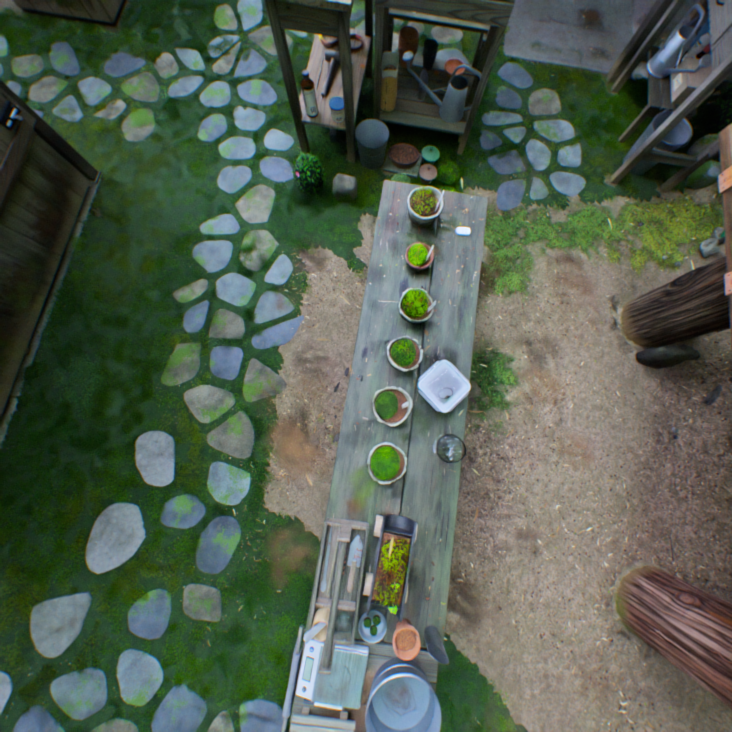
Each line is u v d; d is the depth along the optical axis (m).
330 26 1.262
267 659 1.399
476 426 1.644
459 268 1.246
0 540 1.448
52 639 1.381
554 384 1.691
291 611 1.438
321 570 1.026
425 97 1.834
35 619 1.391
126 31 2.008
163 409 1.585
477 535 1.543
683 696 1.441
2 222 1.408
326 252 1.781
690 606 1.230
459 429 1.129
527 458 1.613
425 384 1.077
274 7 1.223
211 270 1.731
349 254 1.783
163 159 1.849
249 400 1.609
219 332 1.669
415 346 1.116
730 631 1.090
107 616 1.409
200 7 2.069
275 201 1.824
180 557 1.464
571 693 1.426
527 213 1.884
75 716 1.336
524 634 1.463
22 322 1.547
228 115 1.918
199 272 1.727
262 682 1.380
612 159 1.973
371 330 1.184
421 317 1.130
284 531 1.502
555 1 2.203
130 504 1.495
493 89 2.038
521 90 2.046
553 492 1.590
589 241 1.861
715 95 2.016
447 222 1.282
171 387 1.607
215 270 1.732
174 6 2.062
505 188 1.902
